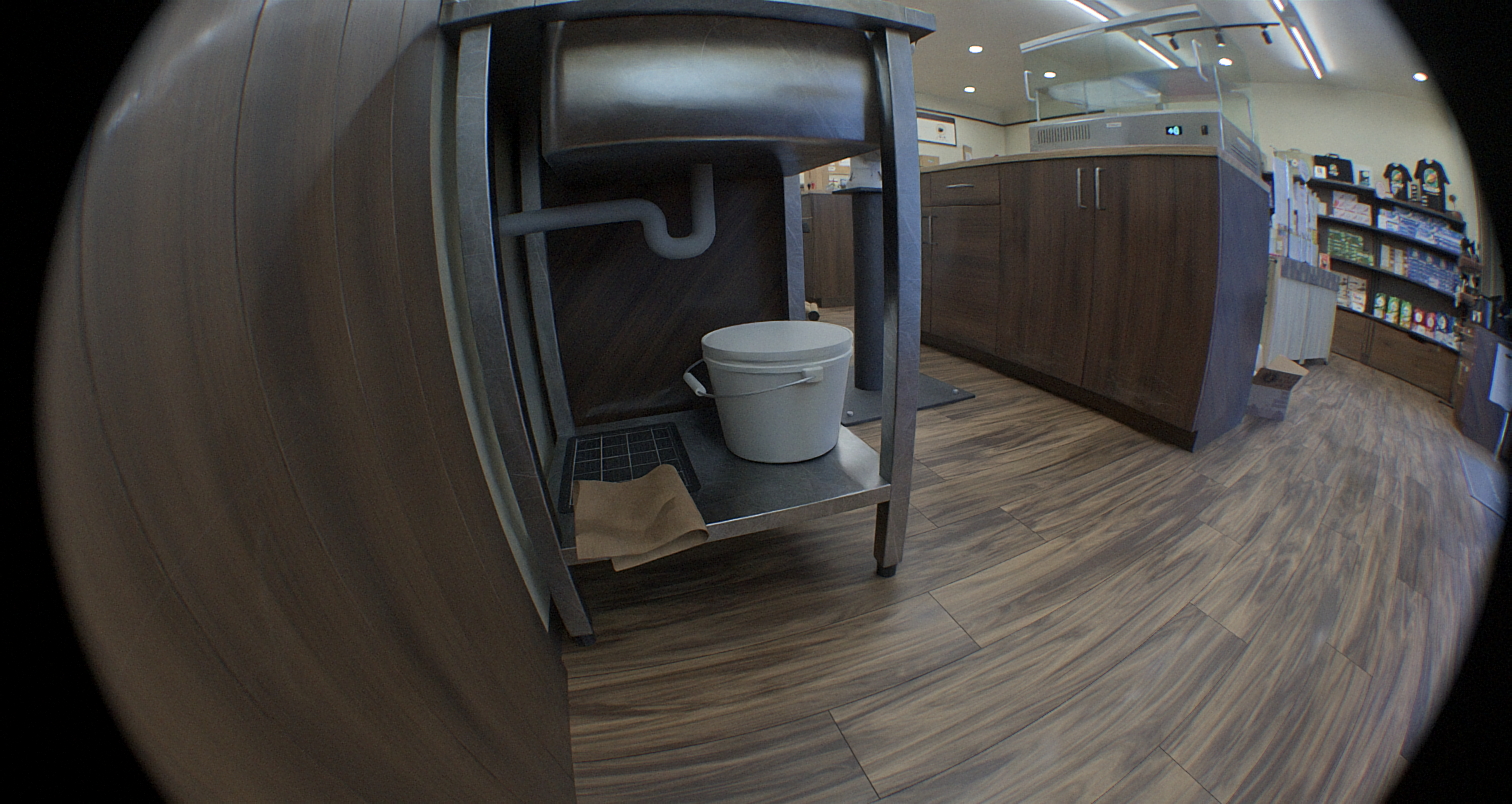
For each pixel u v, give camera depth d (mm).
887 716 510
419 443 311
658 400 1042
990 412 1462
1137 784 315
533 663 449
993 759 418
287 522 136
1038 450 1186
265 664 89
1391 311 1491
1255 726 299
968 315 1931
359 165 213
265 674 86
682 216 929
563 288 900
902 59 496
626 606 730
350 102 182
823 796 405
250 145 99
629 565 568
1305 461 878
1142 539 765
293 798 61
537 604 581
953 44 3745
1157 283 1057
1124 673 488
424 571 270
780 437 761
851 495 687
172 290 68
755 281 1024
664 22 426
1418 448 669
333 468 186
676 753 466
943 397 1577
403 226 298
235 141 88
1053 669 533
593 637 643
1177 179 894
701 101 477
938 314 2133
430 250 362
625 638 660
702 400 1074
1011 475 1075
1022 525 880
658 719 517
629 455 832
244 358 118
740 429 778
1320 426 1067
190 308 80
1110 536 796
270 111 106
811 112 519
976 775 402
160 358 64
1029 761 402
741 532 648
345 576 173
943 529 900
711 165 679
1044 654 563
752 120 502
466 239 422
